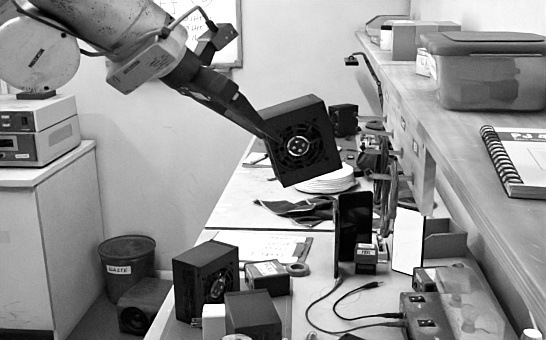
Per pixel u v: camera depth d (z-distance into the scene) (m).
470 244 1.385
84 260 2.658
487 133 0.603
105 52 0.728
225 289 1.052
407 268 1.186
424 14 2.102
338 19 2.521
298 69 2.598
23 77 0.706
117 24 0.710
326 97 2.624
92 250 2.747
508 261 0.361
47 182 2.296
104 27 0.708
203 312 0.925
